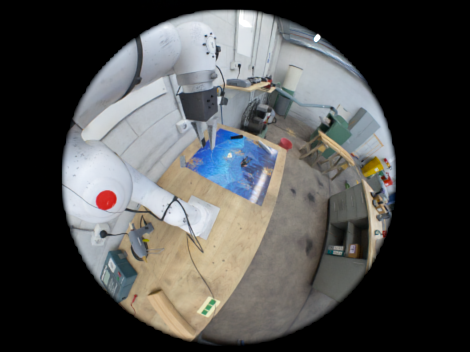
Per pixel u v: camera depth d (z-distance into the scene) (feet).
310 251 3.190
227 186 1.756
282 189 4.910
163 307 0.503
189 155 2.086
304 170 5.623
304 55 3.220
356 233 1.930
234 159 2.055
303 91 6.449
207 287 0.914
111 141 0.658
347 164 3.495
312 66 3.698
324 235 3.500
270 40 1.948
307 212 4.250
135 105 0.723
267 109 3.859
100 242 0.552
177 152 2.063
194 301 0.745
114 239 0.906
